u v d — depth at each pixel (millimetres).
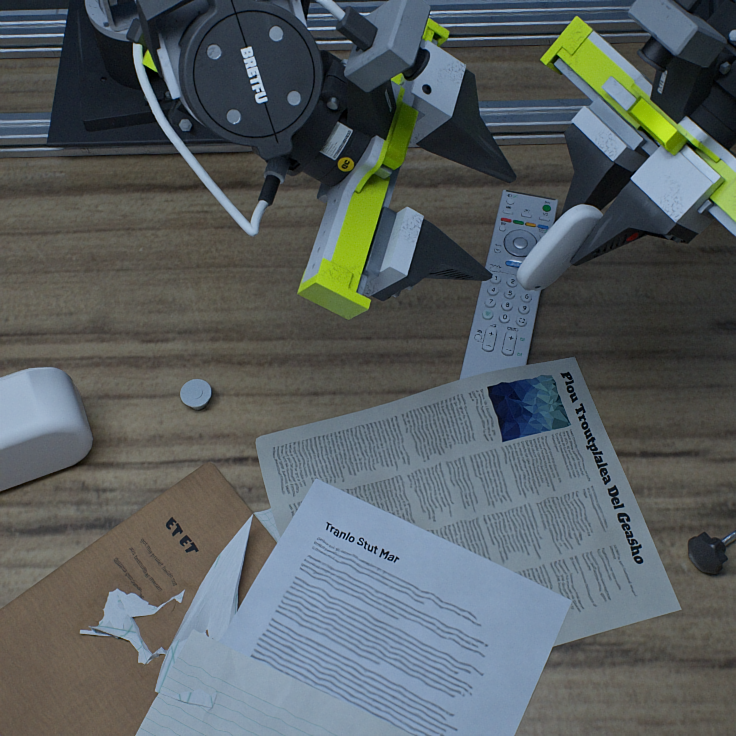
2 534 794
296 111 461
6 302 894
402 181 952
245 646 744
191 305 891
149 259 914
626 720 724
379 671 736
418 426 821
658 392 846
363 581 769
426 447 814
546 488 804
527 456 809
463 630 752
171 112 528
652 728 721
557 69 623
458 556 778
